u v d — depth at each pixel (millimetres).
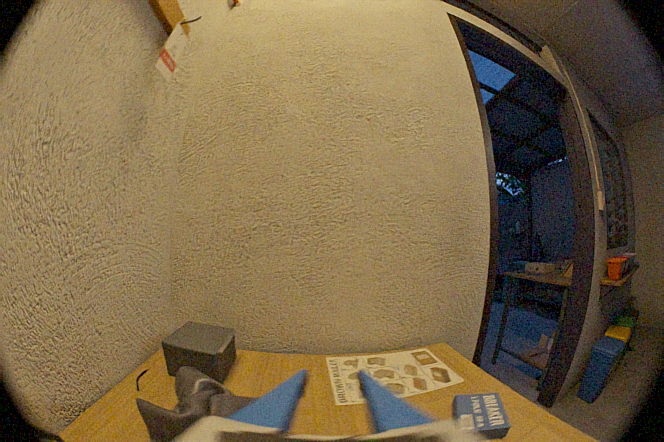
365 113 541
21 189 75
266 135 509
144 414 131
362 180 528
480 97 600
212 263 476
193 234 475
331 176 520
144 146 335
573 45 645
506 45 670
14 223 65
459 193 558
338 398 307
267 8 536
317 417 256
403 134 549
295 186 510
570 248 2188
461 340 535
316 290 500
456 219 552
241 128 503
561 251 2372
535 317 2164
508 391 242
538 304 2633
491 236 565
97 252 225
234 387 304
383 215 529
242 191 495
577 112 741
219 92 502
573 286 782
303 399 301
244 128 504
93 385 141
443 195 552
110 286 249
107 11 111
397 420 72
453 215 552
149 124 336
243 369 369
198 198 482
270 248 495
